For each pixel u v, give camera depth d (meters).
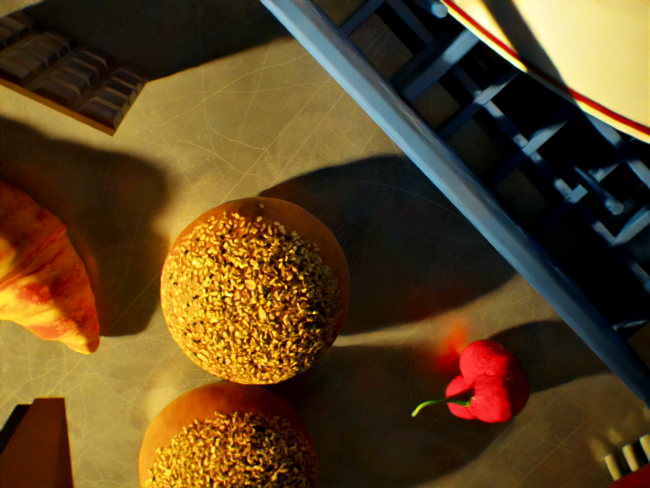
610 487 0.574
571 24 0.430
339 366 0.573
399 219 0.549
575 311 0.462
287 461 0.529
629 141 0.532
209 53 0.516
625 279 0.568
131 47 0.513
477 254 0.558
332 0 0.512
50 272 0.518
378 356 0.573
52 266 0.519
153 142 0.528
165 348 0.563
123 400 0.571
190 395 0.542
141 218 0.540
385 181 0.542
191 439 0.524
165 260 0.548
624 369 0.473
